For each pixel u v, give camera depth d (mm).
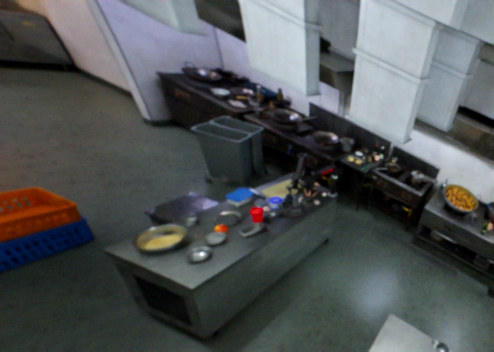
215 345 2442
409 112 1892
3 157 3380
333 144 4101
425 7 1512
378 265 3578
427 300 3398
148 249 1996
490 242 3586
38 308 2427
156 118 4418
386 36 1706
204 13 3018
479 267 3974
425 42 1639
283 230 2512
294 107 4745
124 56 3893
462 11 1613
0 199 2594
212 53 4642
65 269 2656
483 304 3653
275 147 4119
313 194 2953
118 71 4666
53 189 3212
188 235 2224
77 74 4906
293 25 1902
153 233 2117
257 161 4009
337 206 4247
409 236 4233
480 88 3039
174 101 4272
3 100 4026
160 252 2071
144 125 4396
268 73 2165
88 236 2842
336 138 4203
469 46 2030
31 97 4202
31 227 2600
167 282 2015
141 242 2061
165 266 2004
